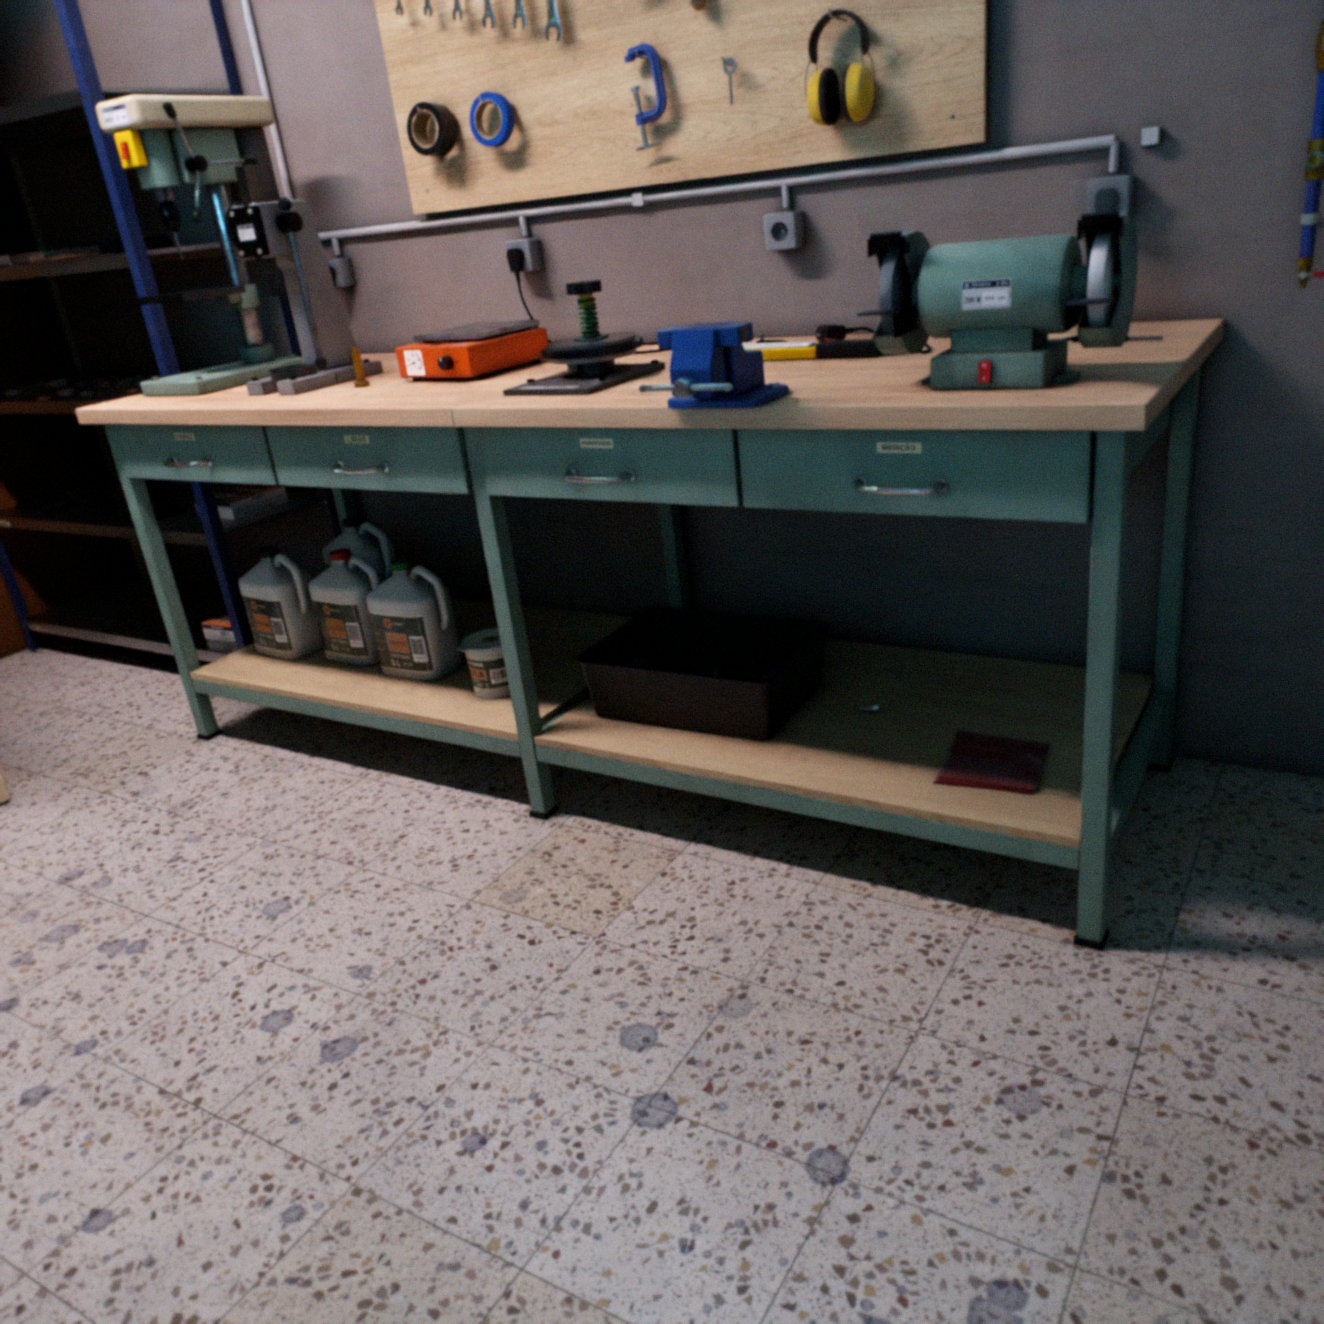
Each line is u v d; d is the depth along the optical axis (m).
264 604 2.903
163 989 2.015
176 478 2.623
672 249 2.530
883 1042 1.693
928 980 1.810
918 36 2.067
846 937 1.935
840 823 2.277
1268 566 2.140
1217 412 2.083
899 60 2.099
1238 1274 1.291
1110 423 1.473
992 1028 1.695
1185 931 1.853
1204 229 1.982
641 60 2.359
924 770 2.038
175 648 2.926
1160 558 2.237
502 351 2.402
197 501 3.062
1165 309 2.062
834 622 2.687
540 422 1.963
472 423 2.046
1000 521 2.378
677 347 1.704
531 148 2.576
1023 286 1.566
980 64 2.032
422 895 2.203
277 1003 1.941
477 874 2.251
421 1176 1.554
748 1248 1.391
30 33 3.345
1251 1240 1.329
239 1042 1.858
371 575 2.775
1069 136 2.035
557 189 2.581
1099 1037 1.654
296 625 2.917
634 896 2.119
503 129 2.538
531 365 2.498
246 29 2.918
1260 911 1.879
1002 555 2.405
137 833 2.573
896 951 1.886
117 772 2.892
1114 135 1.986
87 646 3.874
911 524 2.486
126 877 2.395
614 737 2.304
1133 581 2.282
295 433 2.349
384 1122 1.655
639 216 2.541
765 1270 1.361
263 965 2.048
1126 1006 1.707
